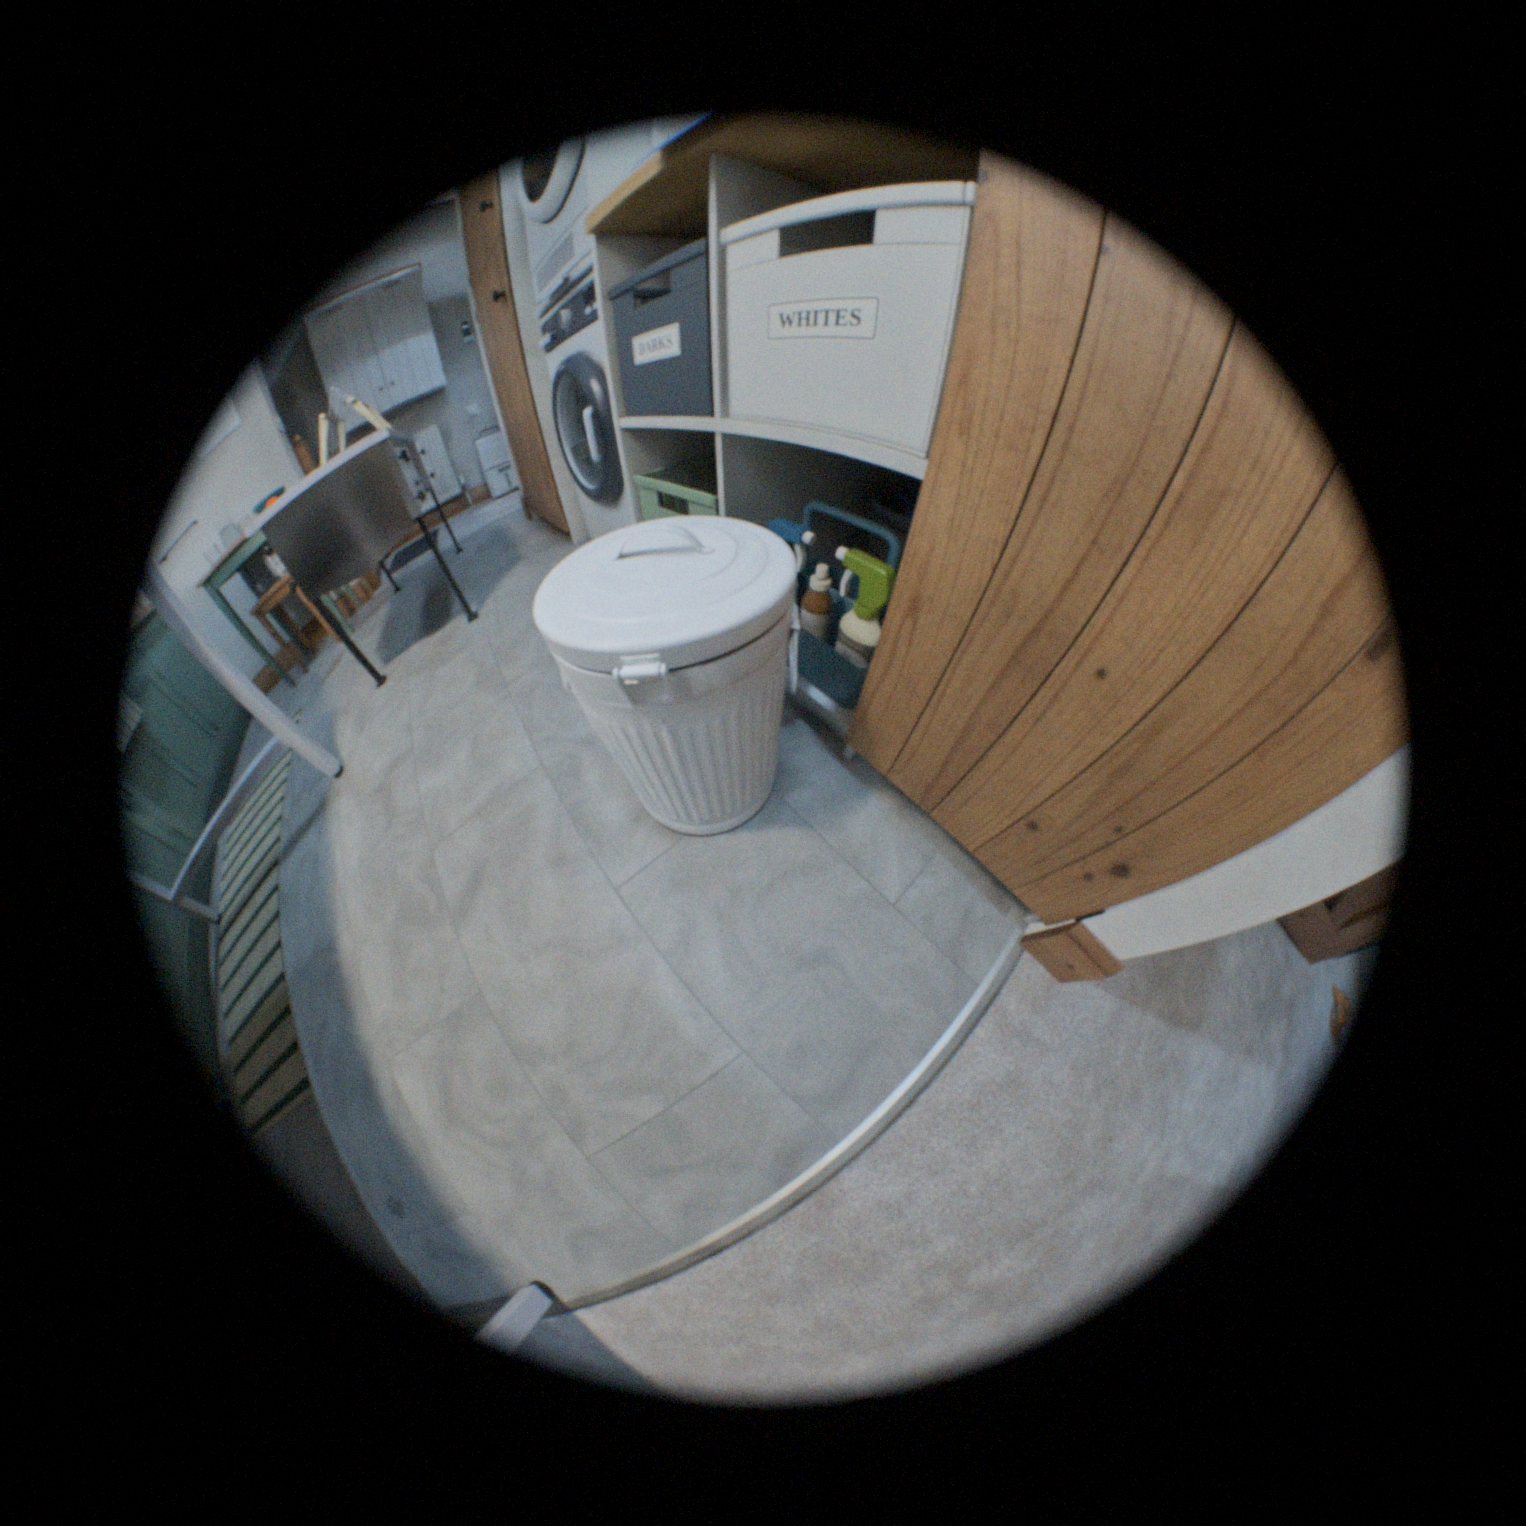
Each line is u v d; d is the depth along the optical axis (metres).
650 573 0.265
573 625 0.240
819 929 0.476
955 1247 0.173
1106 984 0.385
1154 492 0.106
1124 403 0.084
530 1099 0.310
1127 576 0.155
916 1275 0.151
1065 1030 0.357
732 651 0.264
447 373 0.998
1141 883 0.246
